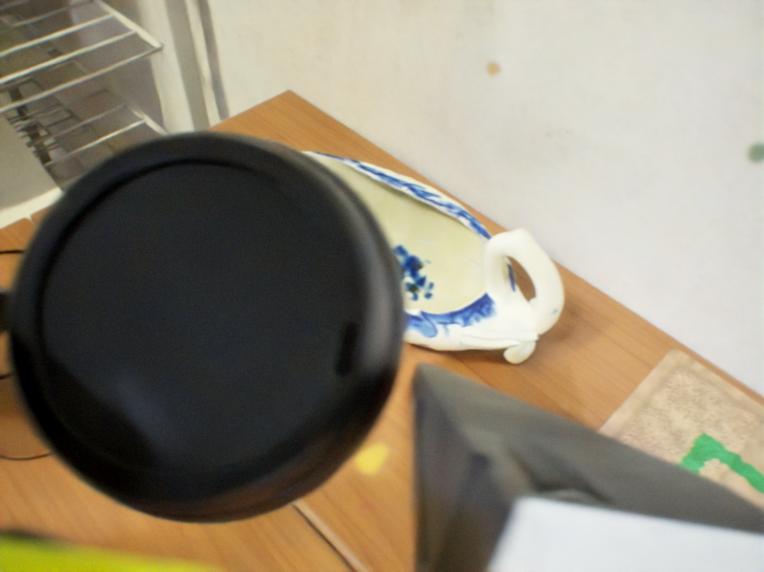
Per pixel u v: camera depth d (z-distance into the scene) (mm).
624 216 361
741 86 278
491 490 61
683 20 281
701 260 340
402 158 479
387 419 333
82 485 303
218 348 94
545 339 371
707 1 270
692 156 312
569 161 368
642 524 52
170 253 98
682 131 309
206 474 89
